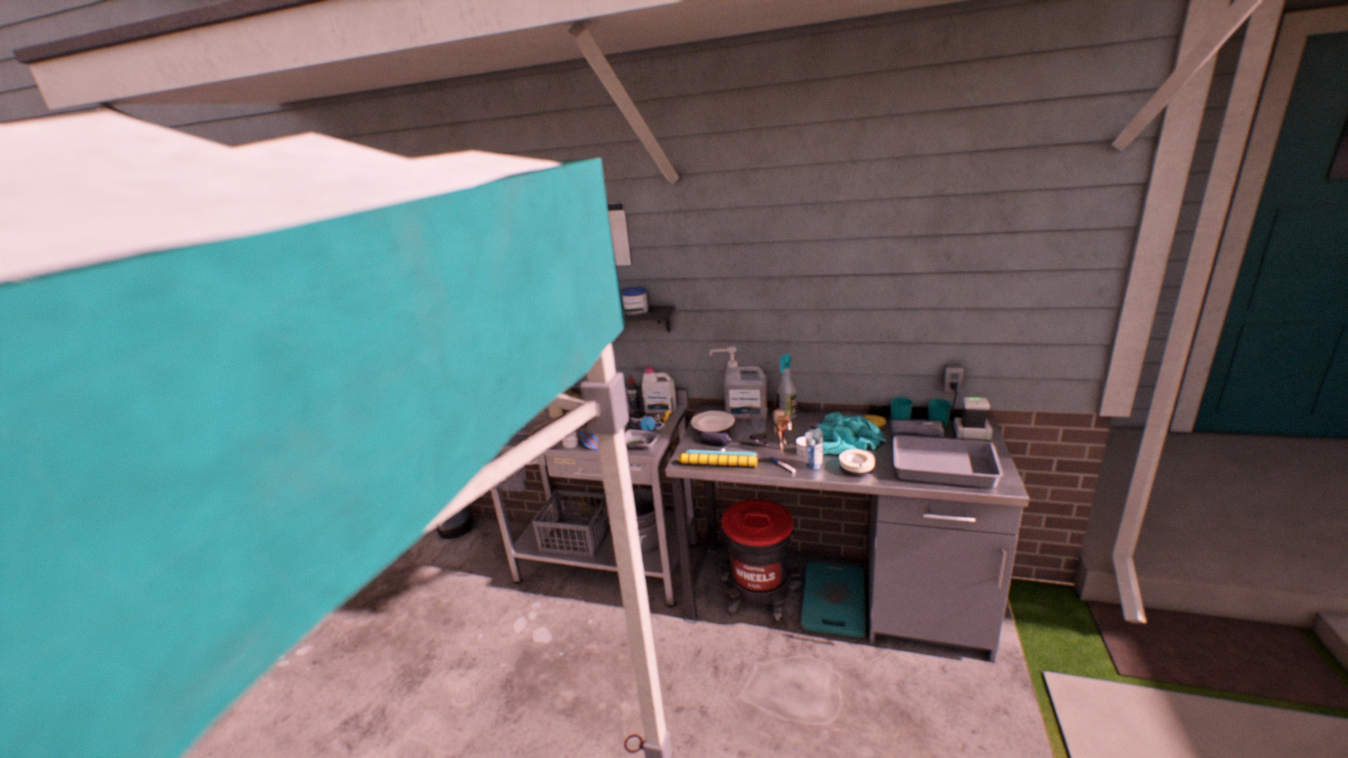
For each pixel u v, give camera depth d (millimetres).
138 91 1966
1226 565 2551
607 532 3123
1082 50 1976
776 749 2178
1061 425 2481
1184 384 3399
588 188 717
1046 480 2595
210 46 1817
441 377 462
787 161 2375
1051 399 2454
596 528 3161
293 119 2971
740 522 2720
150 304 273
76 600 248
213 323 300
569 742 2283
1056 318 2328
